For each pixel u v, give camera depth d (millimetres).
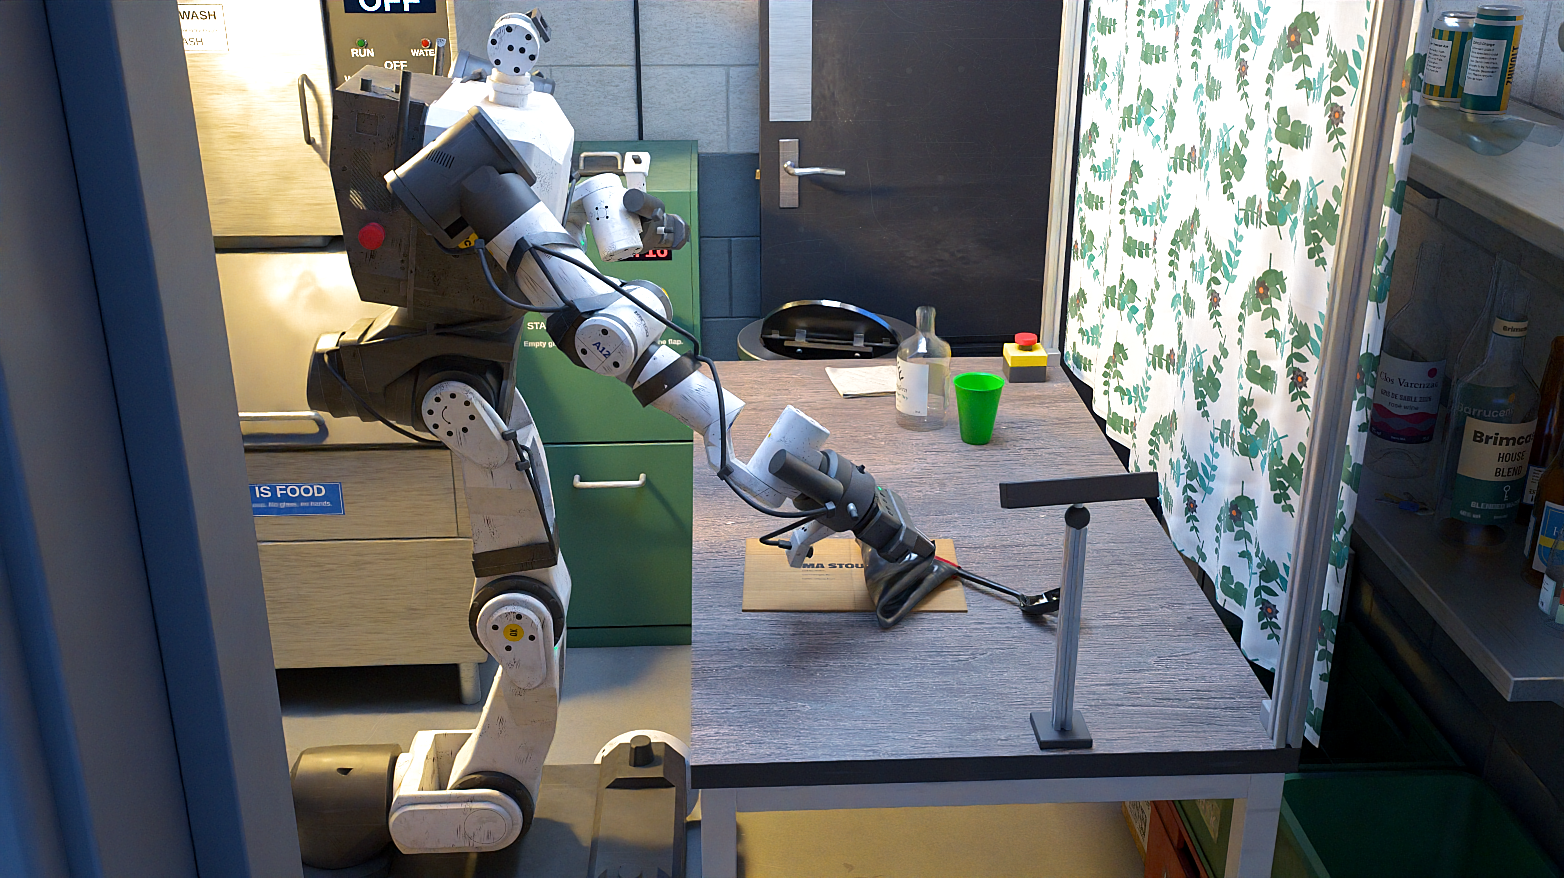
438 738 2575
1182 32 2190
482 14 3310
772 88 3322
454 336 2161
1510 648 1610
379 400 2197
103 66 290
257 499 3026
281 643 3149
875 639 1979
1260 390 1927
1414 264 2329
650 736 2806
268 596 3107
